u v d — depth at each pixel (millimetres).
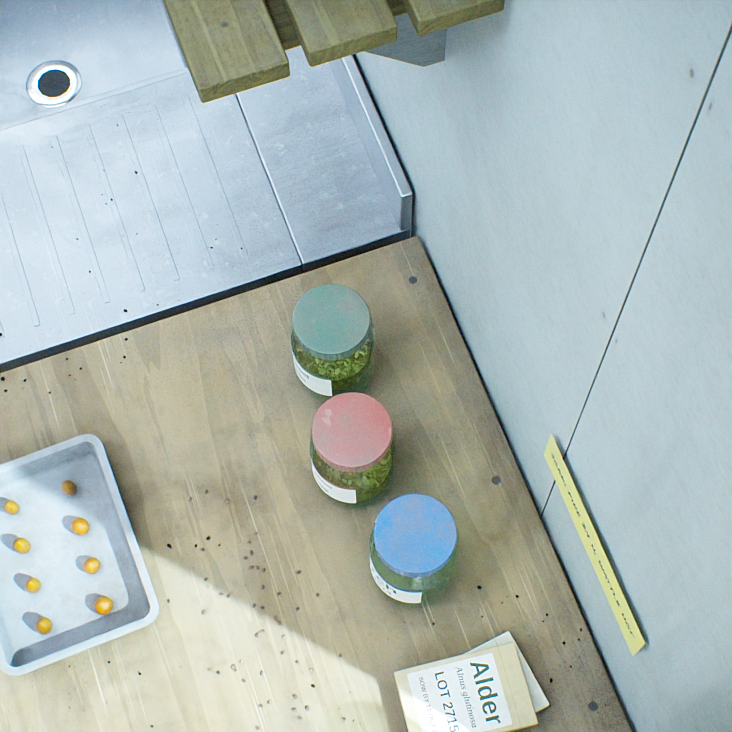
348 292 1341
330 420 1291
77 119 1601
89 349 1467
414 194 1487
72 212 1554
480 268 1301
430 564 1236
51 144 1589
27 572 1371
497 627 1345
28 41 1957
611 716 1310
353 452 1278
